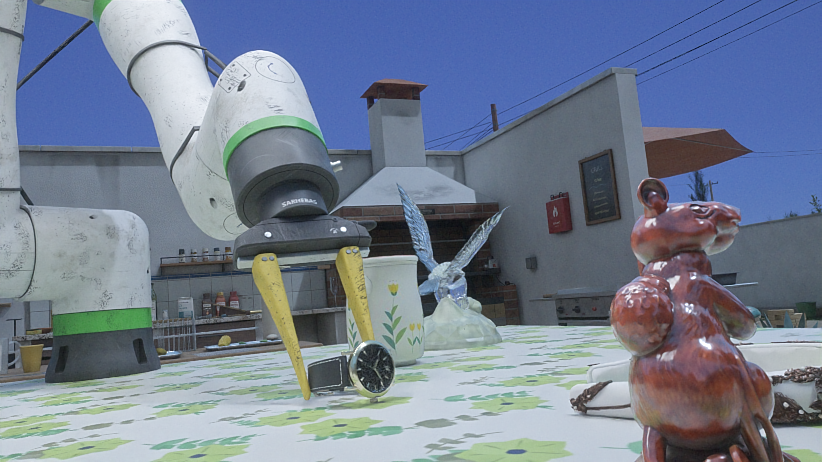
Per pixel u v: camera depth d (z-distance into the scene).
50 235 0.858
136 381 0.791
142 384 0.745
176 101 0.770
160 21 0.835
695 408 0.154
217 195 0.697
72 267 0.877
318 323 4.838
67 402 0.629
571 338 0.853
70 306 0.895
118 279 0.917
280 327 0.503
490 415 0.367
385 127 5.060
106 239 0.913
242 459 0.312
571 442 0.287
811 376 0.285
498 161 5.096
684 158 6.474
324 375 0.454
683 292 0.170
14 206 0.837
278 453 0.318
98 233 0.908
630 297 0.168
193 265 4.634
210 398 0.558
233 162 0.591
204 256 4.625
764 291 11.954
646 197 0.184
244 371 0.794
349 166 5.244
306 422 0.397
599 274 3.998
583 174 4.099
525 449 0.282
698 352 0.157
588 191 4.059
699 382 0.154
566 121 4.258
